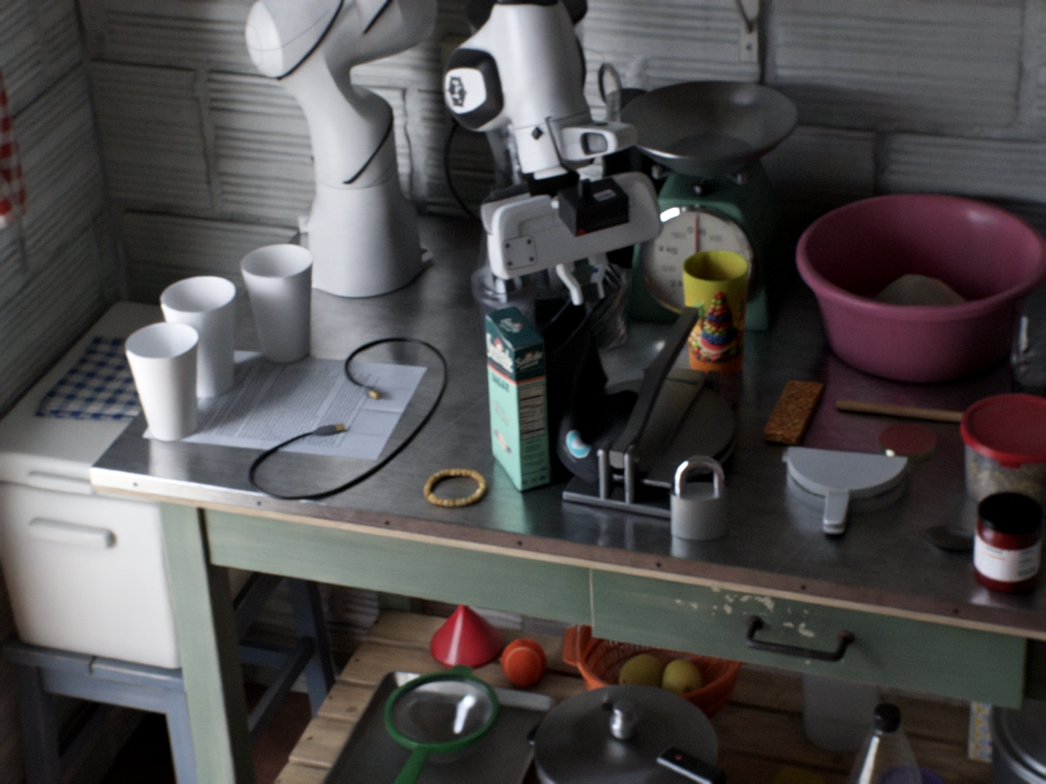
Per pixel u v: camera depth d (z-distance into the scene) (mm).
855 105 2846
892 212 2824
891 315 2585
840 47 2817
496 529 2456
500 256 2434
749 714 3134
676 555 2395
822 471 2457
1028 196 2826
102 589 3011
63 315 3216
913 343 2619
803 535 2414
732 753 3079
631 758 2796
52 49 3116
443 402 2692
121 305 3283
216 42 3113
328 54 2767
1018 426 2427
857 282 2830
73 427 2997
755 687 3184
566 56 2419
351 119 2824
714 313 2661
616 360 2753
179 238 3293
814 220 2937
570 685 3209
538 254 2447
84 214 3242
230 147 3189
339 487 2538
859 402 2615
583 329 2485
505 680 3227
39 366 3168
